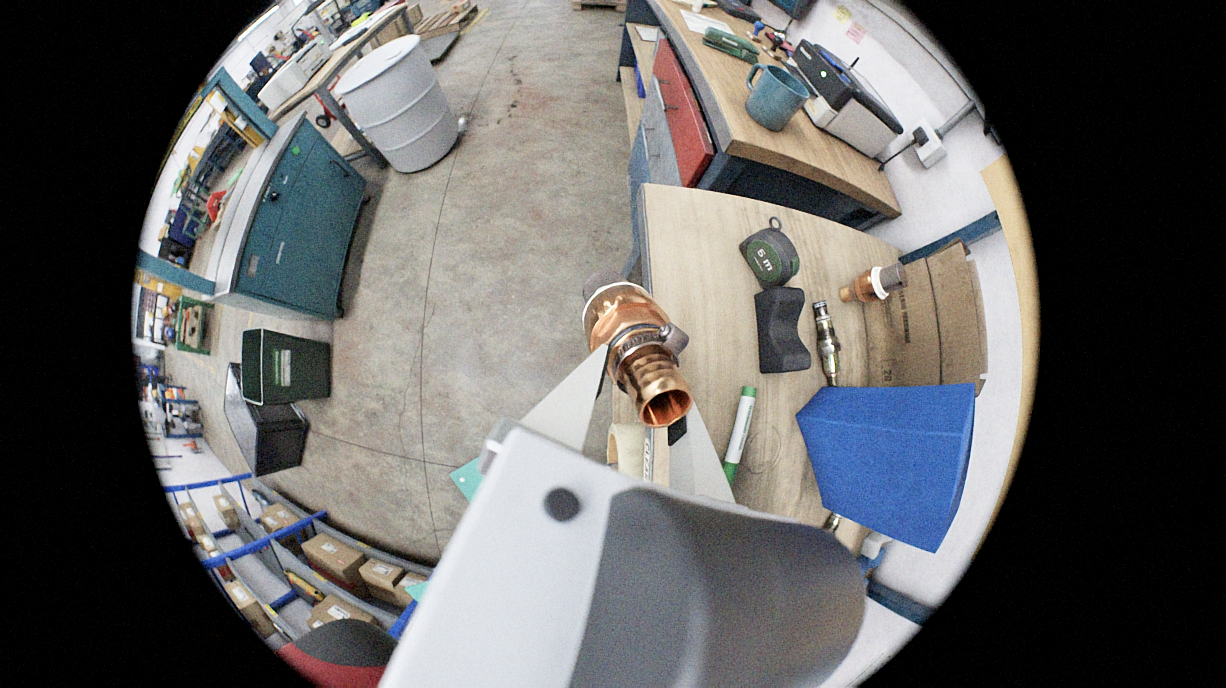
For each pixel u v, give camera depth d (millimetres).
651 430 288
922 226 275
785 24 417
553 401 87
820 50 225
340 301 1167
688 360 299
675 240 321
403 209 1259
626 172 1324
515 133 1353
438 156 1259
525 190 1287
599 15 1719
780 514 268
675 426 111
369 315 1163
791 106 254
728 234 326
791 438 286
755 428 288
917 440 102
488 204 1270
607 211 1281
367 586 644
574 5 1666
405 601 624
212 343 1019
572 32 1611
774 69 245
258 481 767
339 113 743
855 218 468
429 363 1141
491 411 1121
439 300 1187
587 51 1541
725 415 290
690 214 328
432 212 1258
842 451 211
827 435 233
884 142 269
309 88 484
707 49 363
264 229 536
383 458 1053
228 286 382
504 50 1537
